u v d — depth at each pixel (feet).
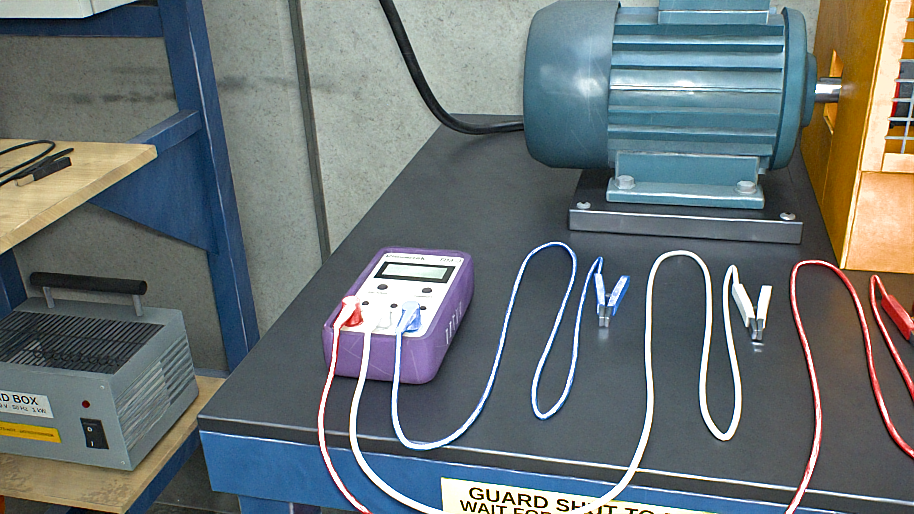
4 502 4.697
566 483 1.559
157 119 3.932
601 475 1.532
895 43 1.866
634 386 1.732
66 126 4.069
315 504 1.739
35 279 3.827
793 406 1.651
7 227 2.406
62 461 3.695
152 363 3.652
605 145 2.389
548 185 2.735
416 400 1.721
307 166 3.890
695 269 2.176
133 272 4.370
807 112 2.340
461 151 3.065
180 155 3.527
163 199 3.430
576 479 1.551
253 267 4.174
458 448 1.585
